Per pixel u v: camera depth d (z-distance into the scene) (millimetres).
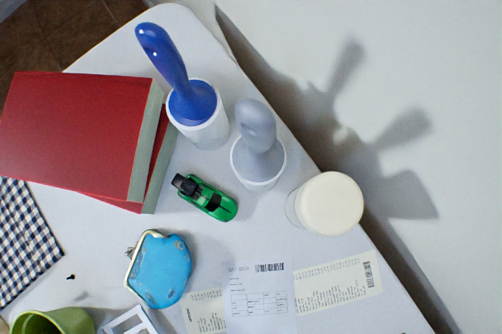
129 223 376
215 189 366
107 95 307
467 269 267
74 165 296
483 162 172
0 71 1209
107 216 377
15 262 362
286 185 383
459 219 235
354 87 267
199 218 377
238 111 161
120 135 300
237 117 170
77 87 309
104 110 304
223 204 363
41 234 370
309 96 378
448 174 216
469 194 204
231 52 570
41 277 364
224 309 359
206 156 388
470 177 192
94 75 311
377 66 216
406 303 359
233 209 366
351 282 364
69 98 307
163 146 352
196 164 387
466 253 253
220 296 362
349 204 229
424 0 138
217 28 541
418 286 444
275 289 363
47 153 298
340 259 368
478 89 143
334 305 360
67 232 373
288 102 468
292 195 317
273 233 374
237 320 357
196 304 360
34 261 361
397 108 228
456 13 125
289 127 558
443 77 163
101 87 308
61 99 307
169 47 176
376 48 203
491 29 113
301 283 364
